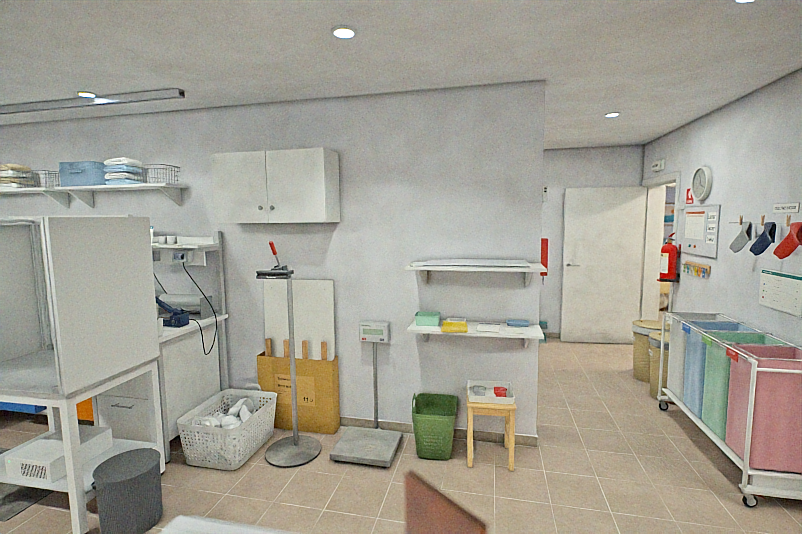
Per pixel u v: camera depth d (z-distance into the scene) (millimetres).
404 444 3038
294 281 3249
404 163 2980
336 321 3236
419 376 3131
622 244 5242
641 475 2641
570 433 3165
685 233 4024
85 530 2179
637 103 3297
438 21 1891
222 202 3034
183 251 3186
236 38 2042
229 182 3004
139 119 3441
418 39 2078
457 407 3089
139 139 3462
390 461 2748
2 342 2564
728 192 3323
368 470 2728
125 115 3468
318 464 2802
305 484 2591
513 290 2904
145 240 2528
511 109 2777
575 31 2009
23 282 2678
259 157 2928
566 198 5288
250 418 2831
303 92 2913
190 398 3097
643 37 2085
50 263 1984
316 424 3209
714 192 3532
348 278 3174
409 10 1788
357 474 2686
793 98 2616
